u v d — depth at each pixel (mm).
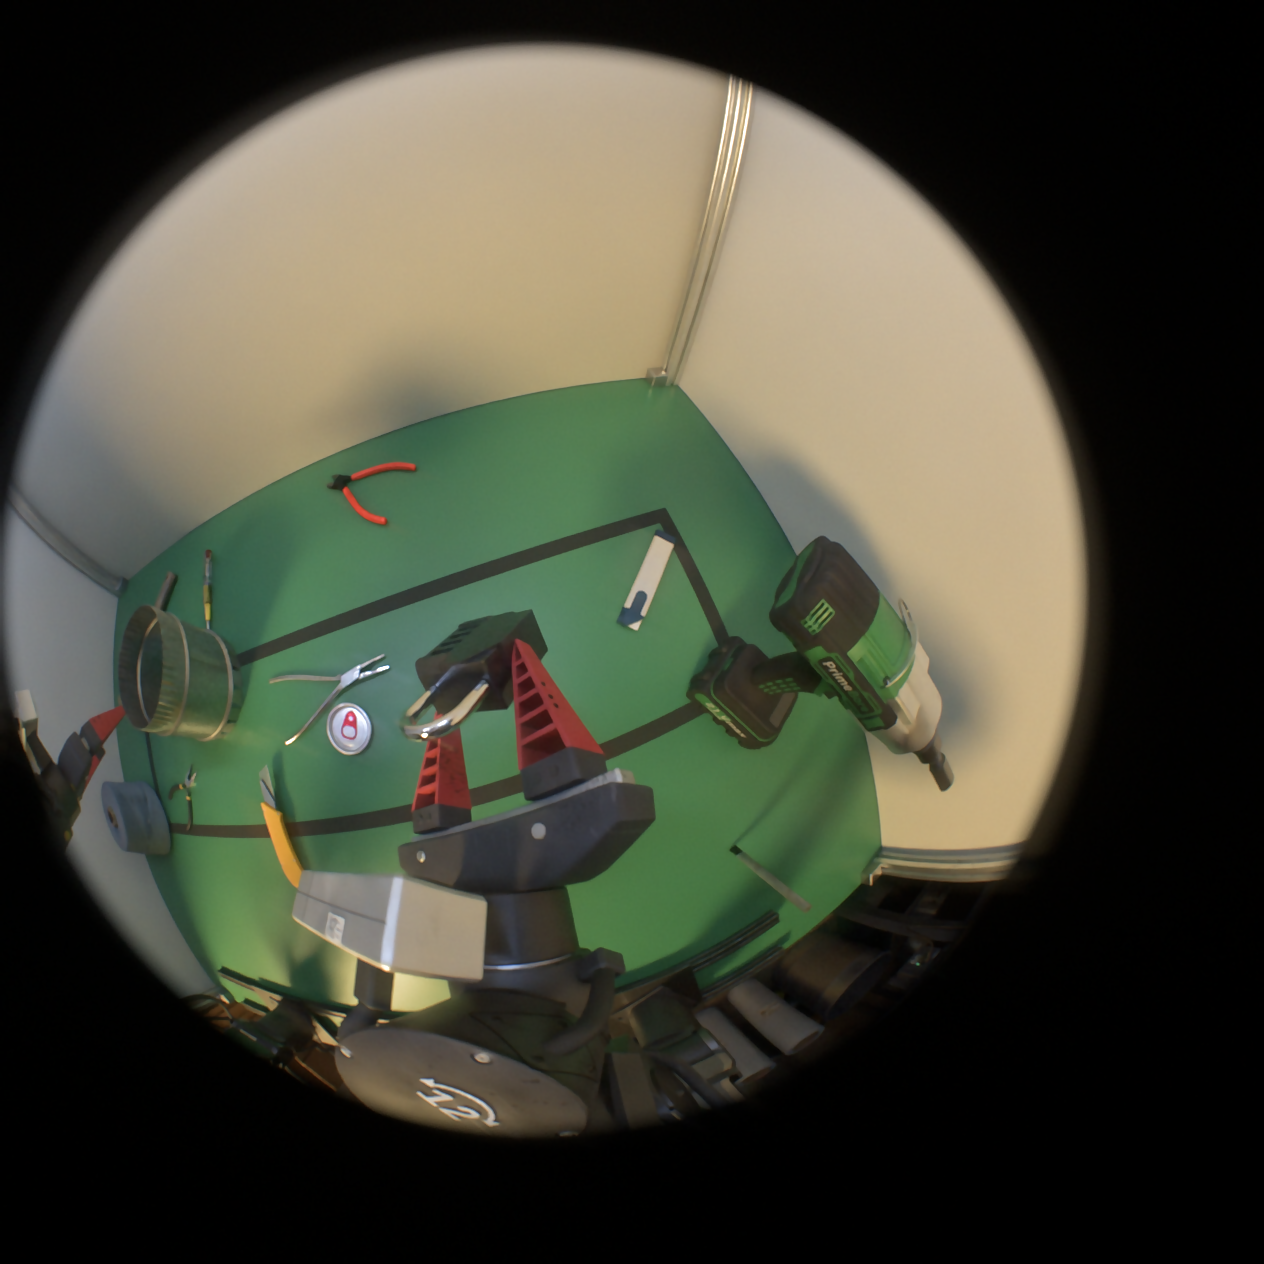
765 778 343
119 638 357
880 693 154
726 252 302
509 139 143
